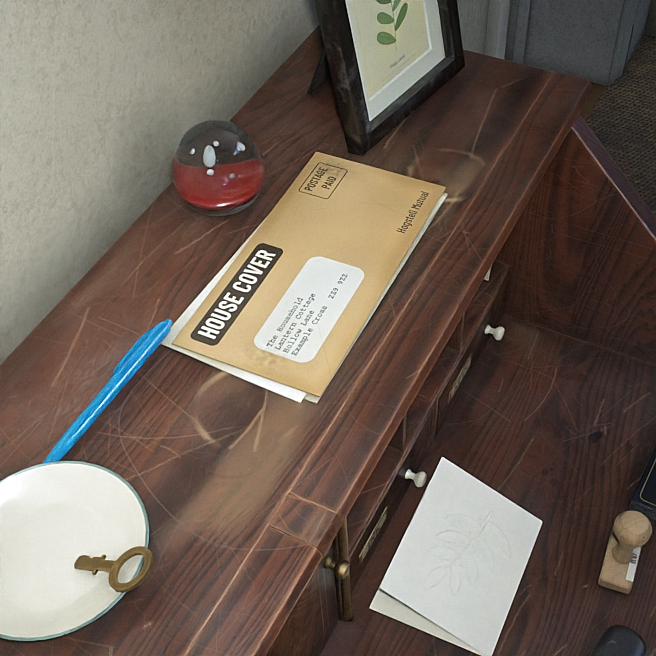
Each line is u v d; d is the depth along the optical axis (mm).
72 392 641
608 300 972
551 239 952
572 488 910
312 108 834
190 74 791
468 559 842
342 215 736
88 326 679
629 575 833
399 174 765
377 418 618
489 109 823
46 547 561
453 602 819
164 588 547
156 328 656
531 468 926
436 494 864
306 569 553
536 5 2526
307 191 756
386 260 703
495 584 840
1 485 577
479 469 928
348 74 739
